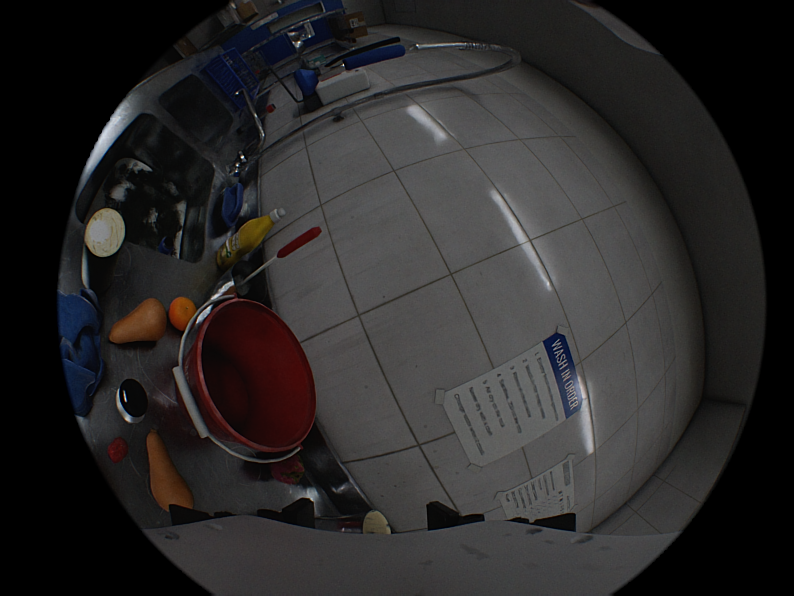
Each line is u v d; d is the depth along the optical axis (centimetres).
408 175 43.6
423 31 68.4
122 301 8.6
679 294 31.5
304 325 41.5
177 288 22.4
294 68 71.5
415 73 51.6
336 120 48.9
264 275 42.3
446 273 40.1
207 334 22.0
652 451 25.2
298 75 15.9
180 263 23.9
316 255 43.1
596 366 34.5
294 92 59.1
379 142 46.0
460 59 52.8
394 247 41.6
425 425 37.0
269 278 43.8
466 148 43.5
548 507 29.7
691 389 24.2
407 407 37.7
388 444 37.0
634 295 34.9
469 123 44.7
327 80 42.8
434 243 41.0
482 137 43.7
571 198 39.5
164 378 14.6
